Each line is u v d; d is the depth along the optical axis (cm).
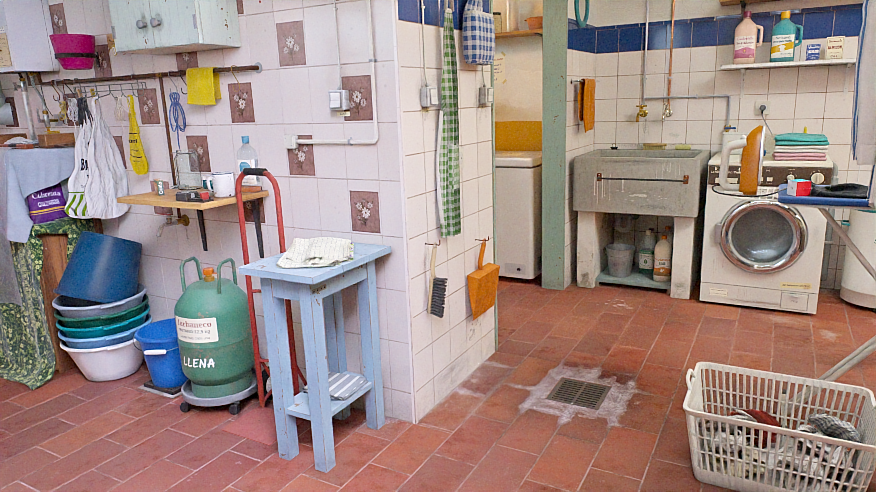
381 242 228.3
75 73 295.6
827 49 344.5
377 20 208.5
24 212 275.4
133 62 273.5
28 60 287.7
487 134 275.8
